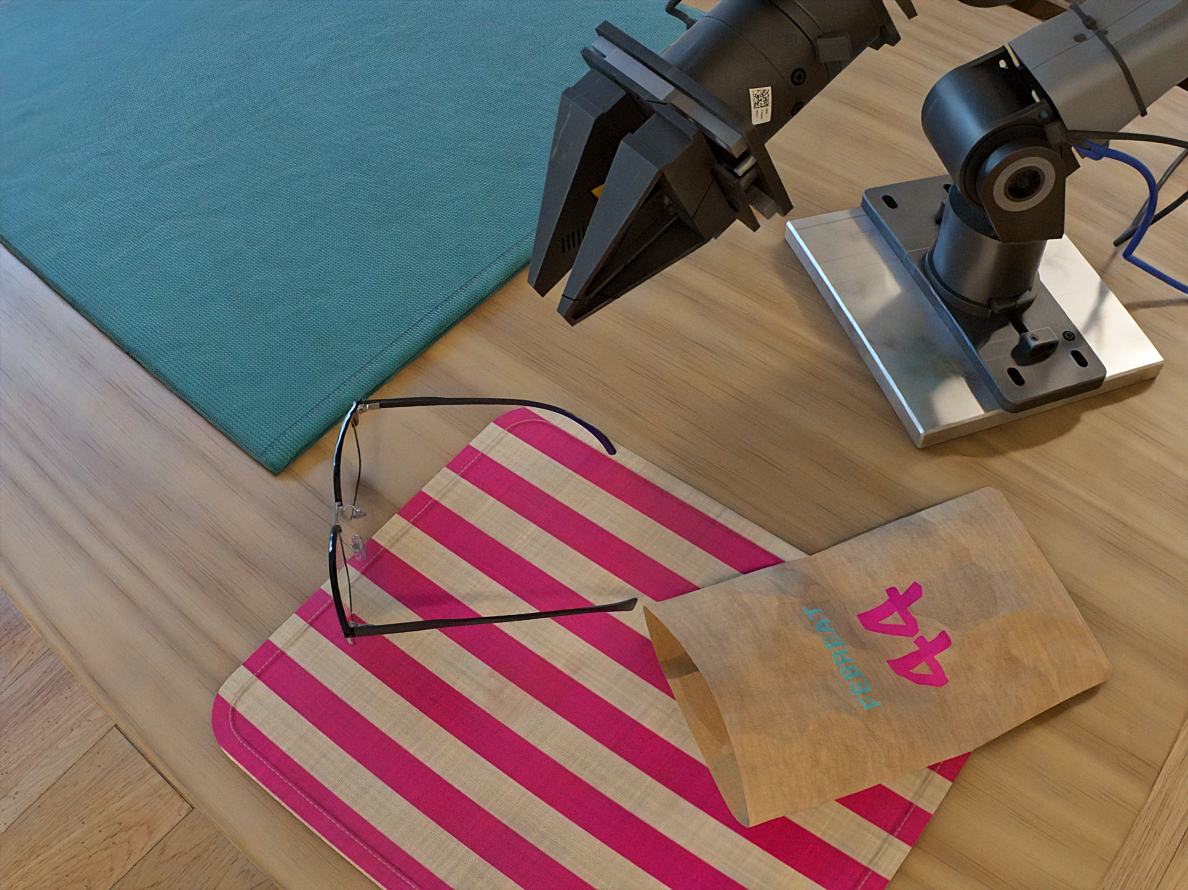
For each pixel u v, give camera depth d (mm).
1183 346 665
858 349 658
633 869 470
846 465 610
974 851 472
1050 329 626
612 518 586
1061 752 500
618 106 488
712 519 585
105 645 542
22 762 1269
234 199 752
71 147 805
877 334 649
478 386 647
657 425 628
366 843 477
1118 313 662
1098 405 634
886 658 528
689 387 645
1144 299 691
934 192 716
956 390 622
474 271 699
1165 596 551
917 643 532
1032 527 582
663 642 537
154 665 536
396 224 729
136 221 742
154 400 645
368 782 496
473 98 817
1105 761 495
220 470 612
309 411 631
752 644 511
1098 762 495
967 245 620
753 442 620
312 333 669
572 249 534
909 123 805
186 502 598
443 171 763
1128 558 567
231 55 874
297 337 668
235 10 923
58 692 1334
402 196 747
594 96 491
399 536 580
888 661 527
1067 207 748
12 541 581
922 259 675
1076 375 616
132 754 1284
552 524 584
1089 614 547
